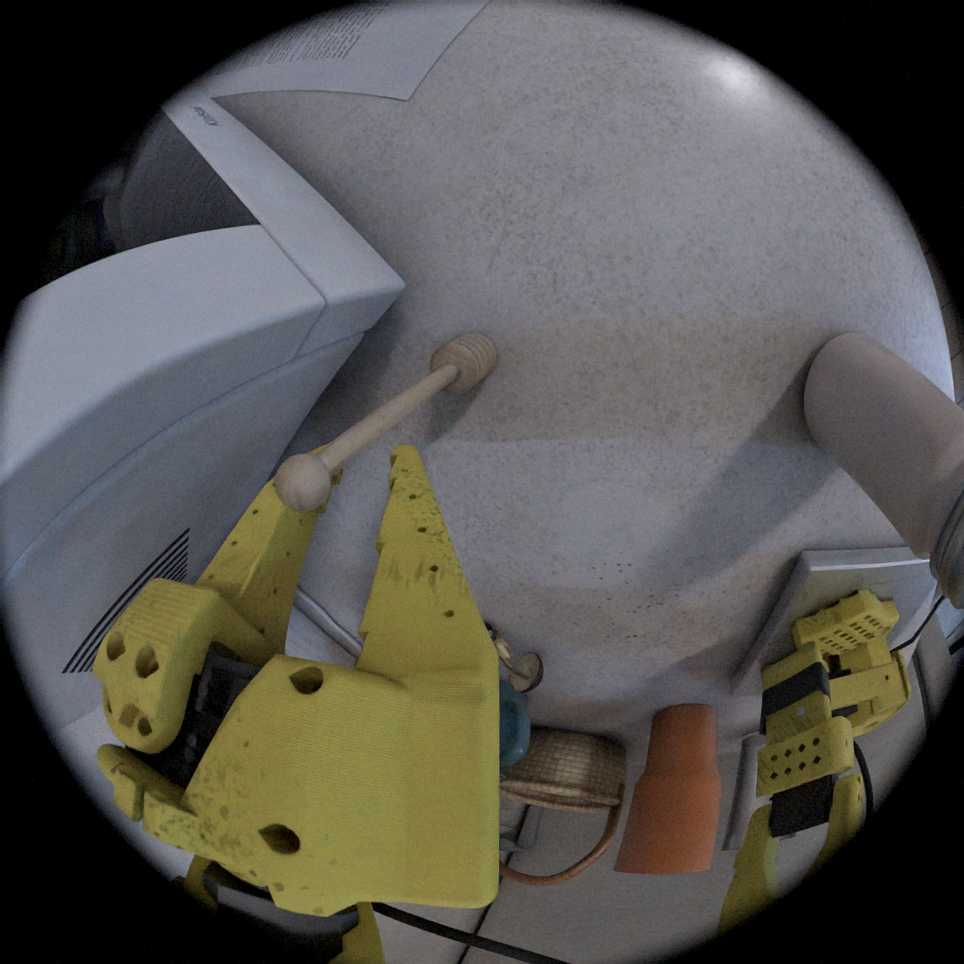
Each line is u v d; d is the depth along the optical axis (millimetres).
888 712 75
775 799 82
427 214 119
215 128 66
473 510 202
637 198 93
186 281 53
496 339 144
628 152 82
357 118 92
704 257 97
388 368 168
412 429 184
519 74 69
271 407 124
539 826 405
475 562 227
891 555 109
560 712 328
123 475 57
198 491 119
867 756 154
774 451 126
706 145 68
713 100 52
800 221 69
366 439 84
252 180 79
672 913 160
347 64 69
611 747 332
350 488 227
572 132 83
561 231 110
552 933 208
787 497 133
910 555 101
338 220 109
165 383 52
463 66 70
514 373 150
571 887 284
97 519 54
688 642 209
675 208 90
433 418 176
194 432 81
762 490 137
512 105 80
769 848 61
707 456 140
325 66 69
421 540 67
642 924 165
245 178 76
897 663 91
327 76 74
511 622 253
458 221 118
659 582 188
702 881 185
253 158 82
